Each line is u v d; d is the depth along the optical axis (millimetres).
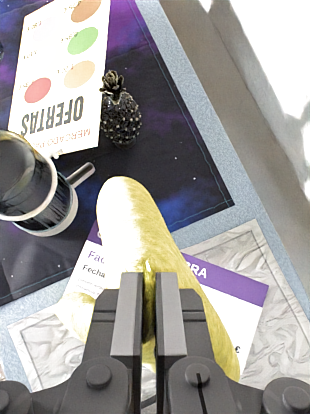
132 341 83
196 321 97
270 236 413
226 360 191
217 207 419
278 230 572
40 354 381
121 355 79
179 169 429
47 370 378
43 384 375
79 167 428
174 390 70
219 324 185
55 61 416
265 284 398
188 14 568
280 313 393
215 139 439
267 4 363
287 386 71
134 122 370
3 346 384
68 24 418
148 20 476
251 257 406
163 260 135
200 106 449
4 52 462
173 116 444
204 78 614
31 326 388
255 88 457
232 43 467
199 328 94
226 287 397
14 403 67
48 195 326
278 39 369
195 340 90
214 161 432
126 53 463
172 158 432
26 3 478
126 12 477
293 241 534
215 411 66
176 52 465
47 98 409
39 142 400
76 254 405
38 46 441
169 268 134
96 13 396
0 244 407
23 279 399
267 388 71
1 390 67
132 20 475
